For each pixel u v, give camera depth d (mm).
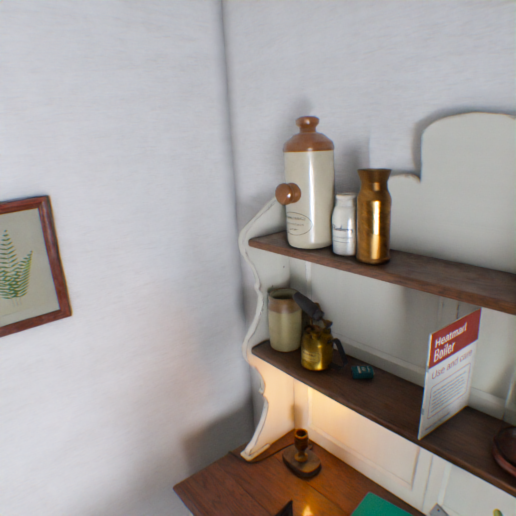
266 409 1038
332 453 1015
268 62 902
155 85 912
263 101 952
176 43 922
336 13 717
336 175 833
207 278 1140
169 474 1182
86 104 813
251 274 1181
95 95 822
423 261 632
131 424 1054
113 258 934
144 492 1127
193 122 1006
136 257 976
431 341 538
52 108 767
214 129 1053
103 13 788
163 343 1079
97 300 926
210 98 1024
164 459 1157
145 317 1026
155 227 996
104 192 886
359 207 622
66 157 810
